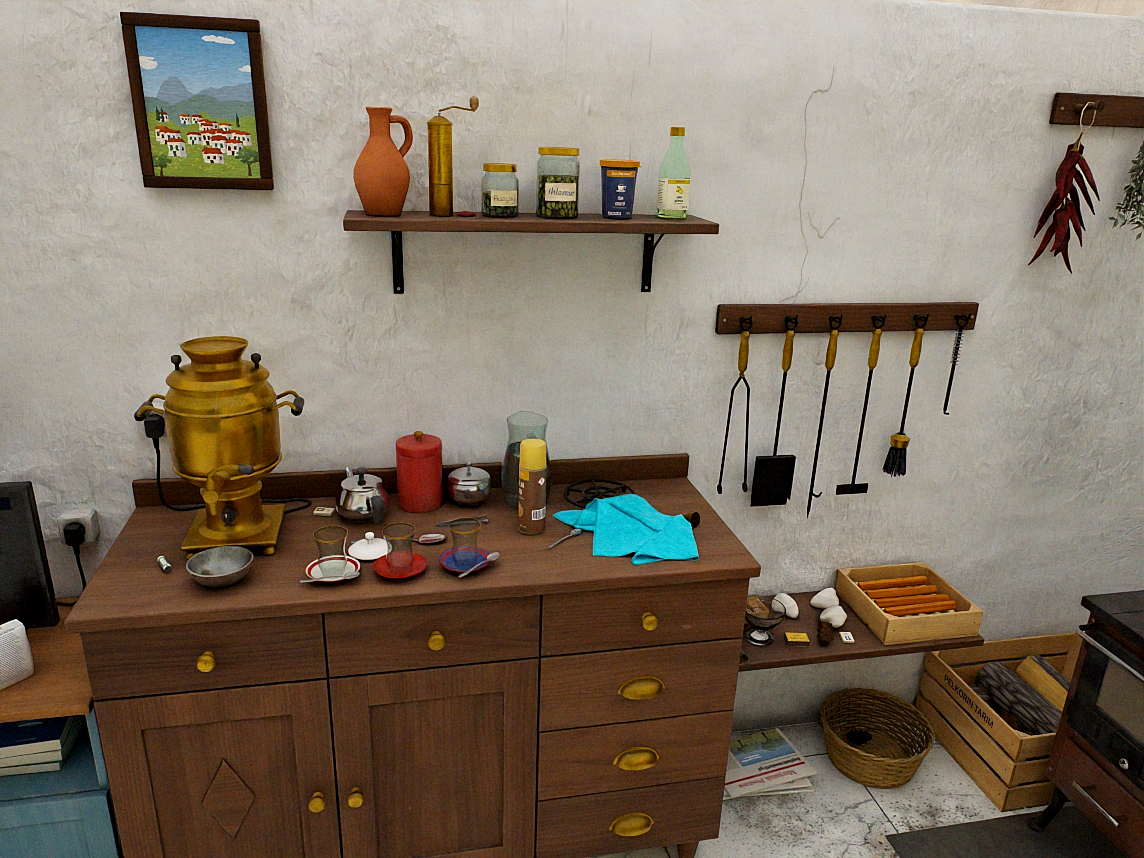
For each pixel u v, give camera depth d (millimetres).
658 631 1713
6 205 1616
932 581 2330
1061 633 2589
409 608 1573
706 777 1879
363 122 1699
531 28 1702
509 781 1765
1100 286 2205
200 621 1480
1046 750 2163
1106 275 2197
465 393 1941
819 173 1935
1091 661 1925
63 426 1778
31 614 1687
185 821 1640
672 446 2101
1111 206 2129
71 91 1575
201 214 1694
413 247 1803
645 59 1769
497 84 1726
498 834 1819
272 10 1598
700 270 1957
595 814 1847
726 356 2047
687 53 1783
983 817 2192
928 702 2558
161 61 1570
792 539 2276
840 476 2238
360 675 1605
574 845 1866
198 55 1579
